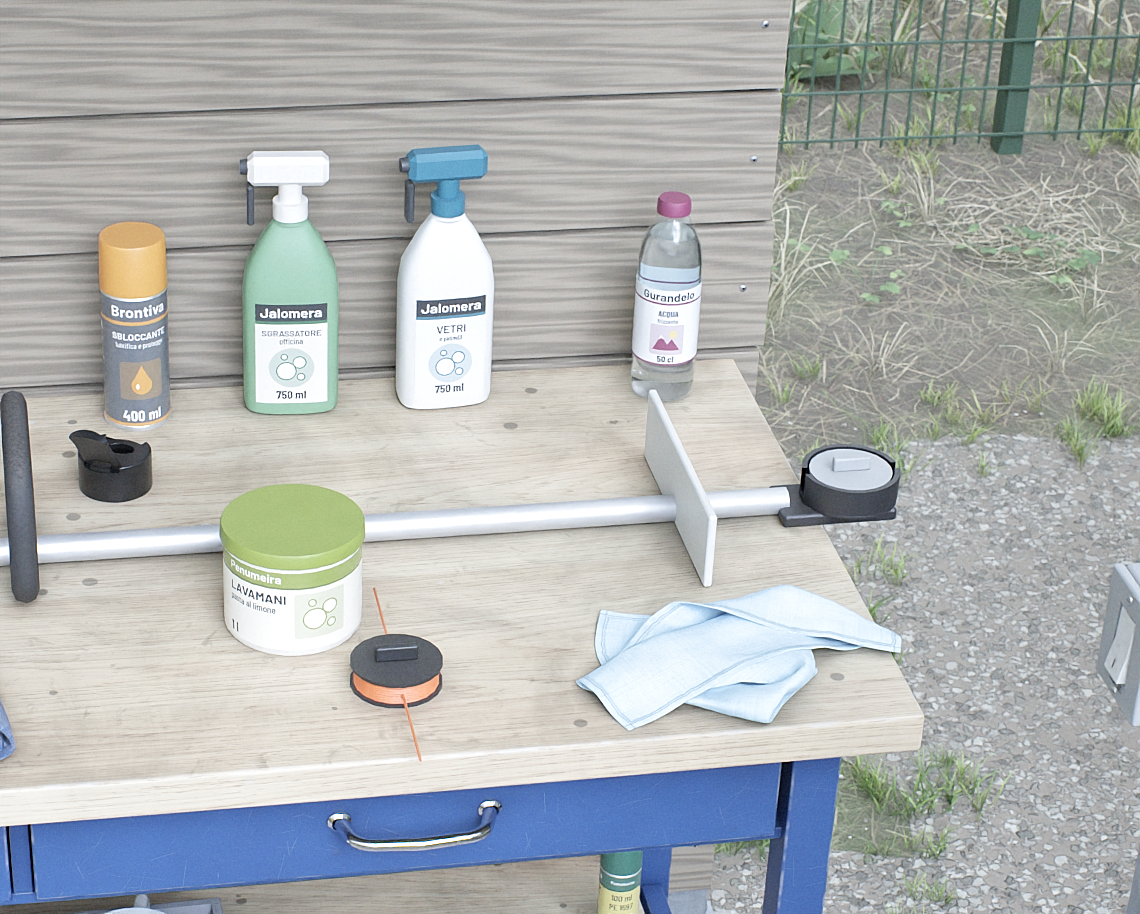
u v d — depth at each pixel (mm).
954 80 5799
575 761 2311
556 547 2569
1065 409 4627
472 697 2356
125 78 2645
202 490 2630
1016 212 5299
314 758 2271
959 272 5061
